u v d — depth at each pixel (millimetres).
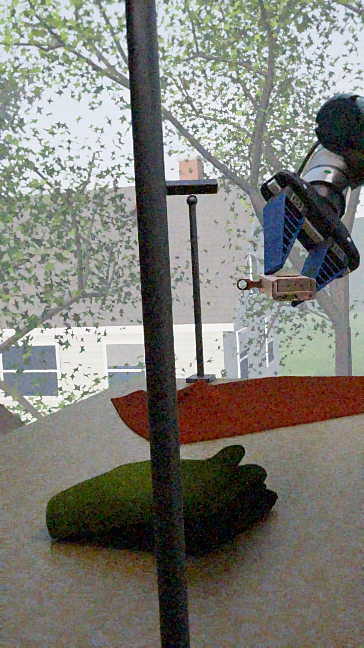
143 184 396
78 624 550
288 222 722
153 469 412
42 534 743
